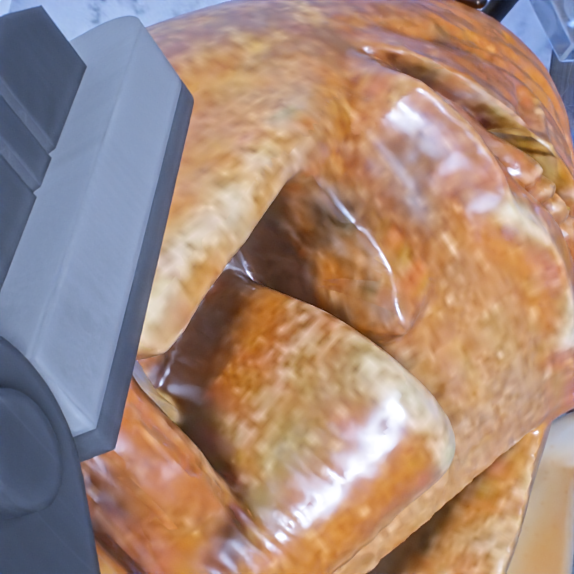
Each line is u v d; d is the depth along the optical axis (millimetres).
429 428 99
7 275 61
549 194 113
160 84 78
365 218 101
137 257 66
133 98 74
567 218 116
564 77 263
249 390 102
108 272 63
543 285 110
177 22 109
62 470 51
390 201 103
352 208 100
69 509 50
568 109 269
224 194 93
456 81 111
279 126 98
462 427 113
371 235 101
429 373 108
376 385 98
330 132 100
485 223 106
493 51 123
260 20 108
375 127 103
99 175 66
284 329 103
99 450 57
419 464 99
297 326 102
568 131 131
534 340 113
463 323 107
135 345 63
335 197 100
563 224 115
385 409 98
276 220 105
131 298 64
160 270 88
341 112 102
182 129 79
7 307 59
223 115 99
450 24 119
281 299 105
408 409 98
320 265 106
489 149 111
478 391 111
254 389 101
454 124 104
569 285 111
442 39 117
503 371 112
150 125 75
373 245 101
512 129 115
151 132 74
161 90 78
